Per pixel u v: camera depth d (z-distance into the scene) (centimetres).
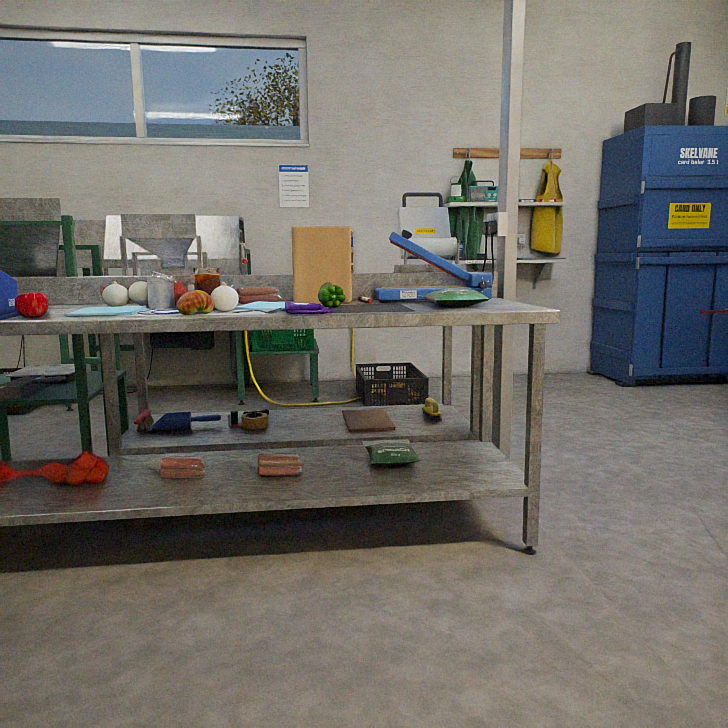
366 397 395.3
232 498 196.1
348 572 196.3
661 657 154.8
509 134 236.5
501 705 138.7
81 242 403.9
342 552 209.4
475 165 480.5
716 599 180.3
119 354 403.7
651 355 455.8
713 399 420.8
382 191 475.6
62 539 221.8
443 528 226.9
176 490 203.3
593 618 171.1
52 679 149.0
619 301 466.7
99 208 454.5
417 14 458.1
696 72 488.6
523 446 322.0
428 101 468.8
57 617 174.2
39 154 444.3
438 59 464.8
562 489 263.4
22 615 175.5
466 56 466.8
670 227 441.6
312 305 187.7
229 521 234.7
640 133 436.7
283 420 287.7
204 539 220.1
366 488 203.2
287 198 468.1
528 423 200.8
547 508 244.0
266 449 245.0
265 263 474.3
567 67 476.6
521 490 202.6
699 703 139.4
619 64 480.8
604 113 485.5
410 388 398.1
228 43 452.6
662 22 479.4
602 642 160.7
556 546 212.6
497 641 161.2
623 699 140.5
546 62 474.2
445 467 222.5
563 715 135.7
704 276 450.6
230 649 158.9
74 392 252.2
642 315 450.0
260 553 209.3
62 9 431.4
